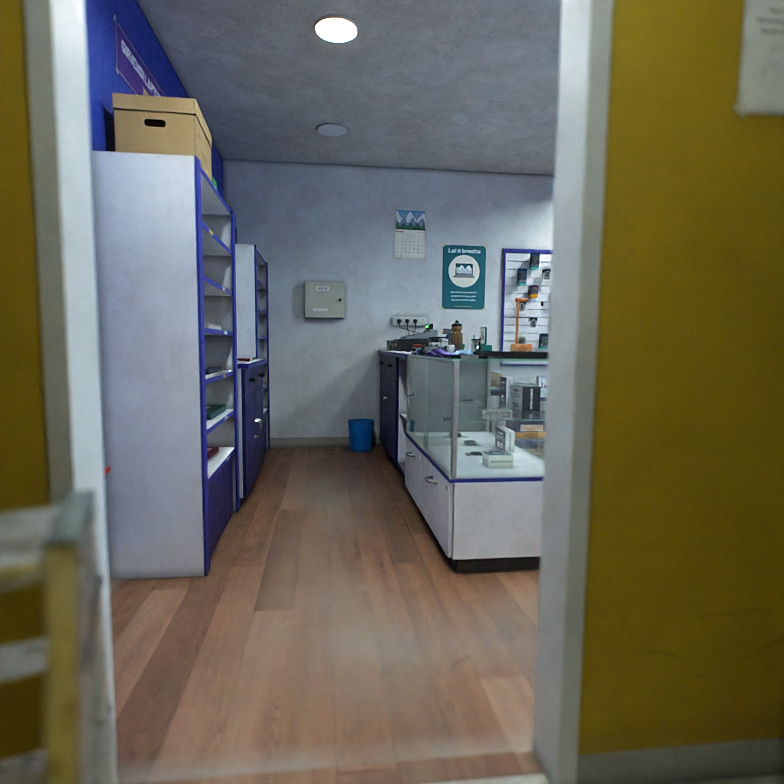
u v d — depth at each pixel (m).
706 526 1.135
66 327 0.940
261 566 2.324
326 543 2.600
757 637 1.176
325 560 2.396
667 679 1.160
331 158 4.650
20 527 0.628
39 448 0.960
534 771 1.218
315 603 1.997
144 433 2.138
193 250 2.093
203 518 2.199
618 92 1.022
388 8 2.569
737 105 1.052
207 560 2.233
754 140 1.064
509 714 1.405
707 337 1.093
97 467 1.067
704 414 1.109
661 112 1.036
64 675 0.515
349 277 4.926
